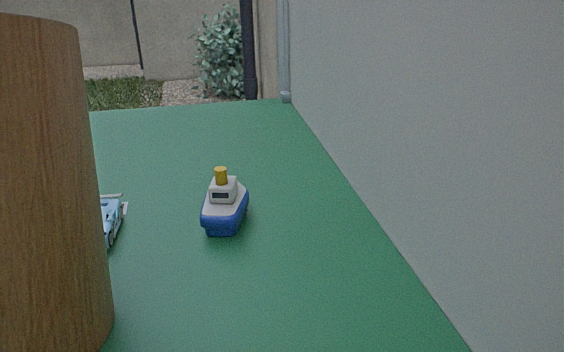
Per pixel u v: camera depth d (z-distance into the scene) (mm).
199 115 1333
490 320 488
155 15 4991
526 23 392
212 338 558
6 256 420
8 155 394
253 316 589
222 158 1047
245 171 981
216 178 753
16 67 380
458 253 537
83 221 485
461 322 547
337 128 963
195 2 5009
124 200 880
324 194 878
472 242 506
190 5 5012
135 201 875
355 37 804
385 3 668
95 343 538
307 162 1014
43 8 5677
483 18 449
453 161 527
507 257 449
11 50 374
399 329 563
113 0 5773
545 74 376
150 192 906
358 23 783
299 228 772
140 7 4937
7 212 408
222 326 575
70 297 486
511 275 445
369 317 582
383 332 559
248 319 585
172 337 562
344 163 939
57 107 425
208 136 1177
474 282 510
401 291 624
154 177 967
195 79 5297
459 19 488
